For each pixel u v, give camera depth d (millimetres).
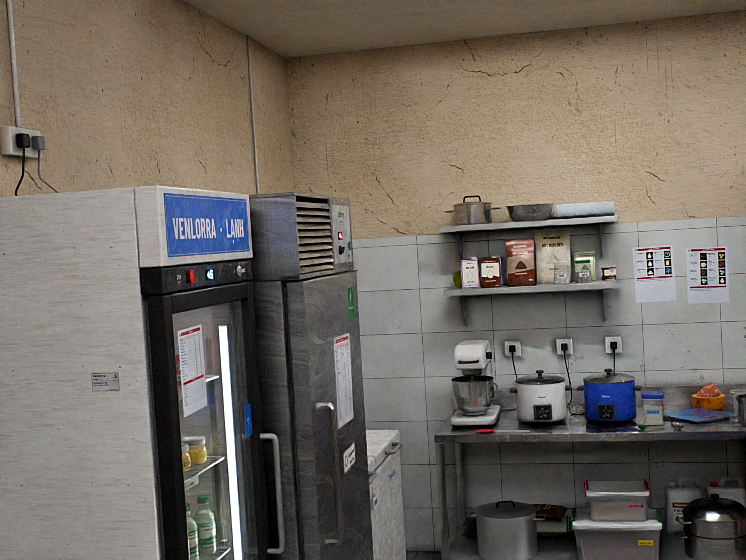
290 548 2896
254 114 4912
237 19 4498
